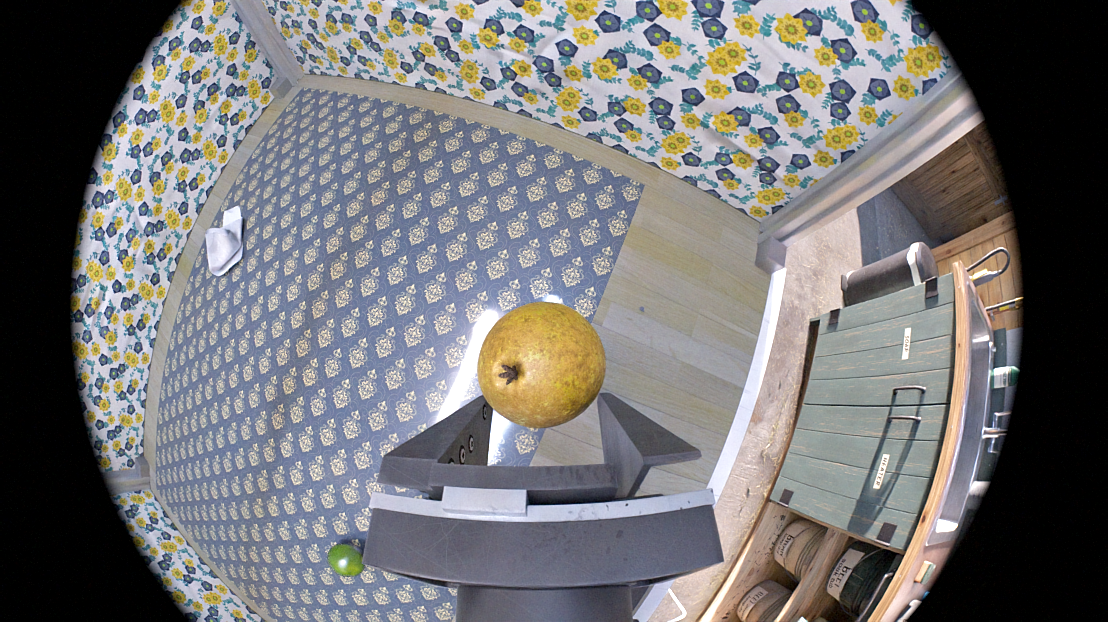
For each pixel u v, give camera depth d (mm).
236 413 364
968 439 386
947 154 880
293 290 409
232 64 320
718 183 438
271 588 298
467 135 469
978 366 436
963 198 958
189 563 232
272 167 449
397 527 74
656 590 353
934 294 561
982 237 502
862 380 832
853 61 157
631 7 241
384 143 462
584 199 455
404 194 445
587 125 450
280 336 394
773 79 241
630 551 69
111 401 216
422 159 457
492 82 428
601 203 455
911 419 521
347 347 399
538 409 146
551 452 389
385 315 410
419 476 87
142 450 300
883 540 417
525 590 65
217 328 387
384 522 74
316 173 448
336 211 436
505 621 59
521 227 442
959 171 859
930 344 545
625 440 114
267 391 377
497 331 160
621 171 469
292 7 294
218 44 253
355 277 418
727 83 279
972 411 411
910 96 132
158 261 342
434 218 439
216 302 395
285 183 443
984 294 495
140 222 265
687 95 323
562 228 444
